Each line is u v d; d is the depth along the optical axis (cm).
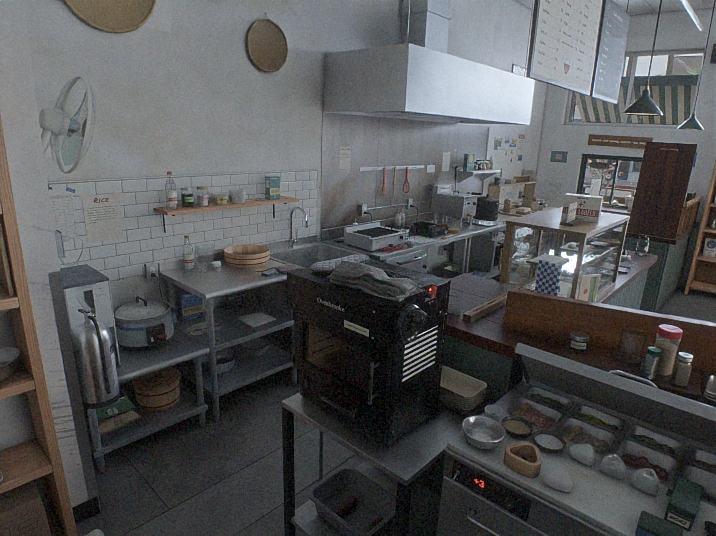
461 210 484.0
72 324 226.0
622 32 344.9
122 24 253.8
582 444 137.0
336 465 262.3
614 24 327.7
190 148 303.4
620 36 343.2
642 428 152.2
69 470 206.1
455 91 365.6
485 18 527.4
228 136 321.9
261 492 239.8
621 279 320.9
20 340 170.5
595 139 658.2
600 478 127.6
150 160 285.8
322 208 403.1
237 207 316.8
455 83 363.2
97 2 243.6
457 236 450.8
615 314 171.0
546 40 250.4
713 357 159.3
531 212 623.3
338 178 409.4
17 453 181.8
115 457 259.7
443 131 513.1
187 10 281.1
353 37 386.3
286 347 360.7
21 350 173.4
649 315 165.8
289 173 368.2
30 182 171.7
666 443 147.6
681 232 513.1
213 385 289.7
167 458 261.4
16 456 180.1
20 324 163.7
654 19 581.8
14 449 184.0
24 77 162.7
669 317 164.1
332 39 370.3
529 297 184.1
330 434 164.1
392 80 327.5
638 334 168.9
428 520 198.6
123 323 260.6
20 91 162.8
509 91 431.4
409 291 140.4
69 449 204.2
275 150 353.9
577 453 133.7
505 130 622.1
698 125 486.2
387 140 446.7
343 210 423.1
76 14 235.5
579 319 177.4
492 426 144.9
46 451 179.7
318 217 402.9
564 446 137.2
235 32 307.9
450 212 493.5
